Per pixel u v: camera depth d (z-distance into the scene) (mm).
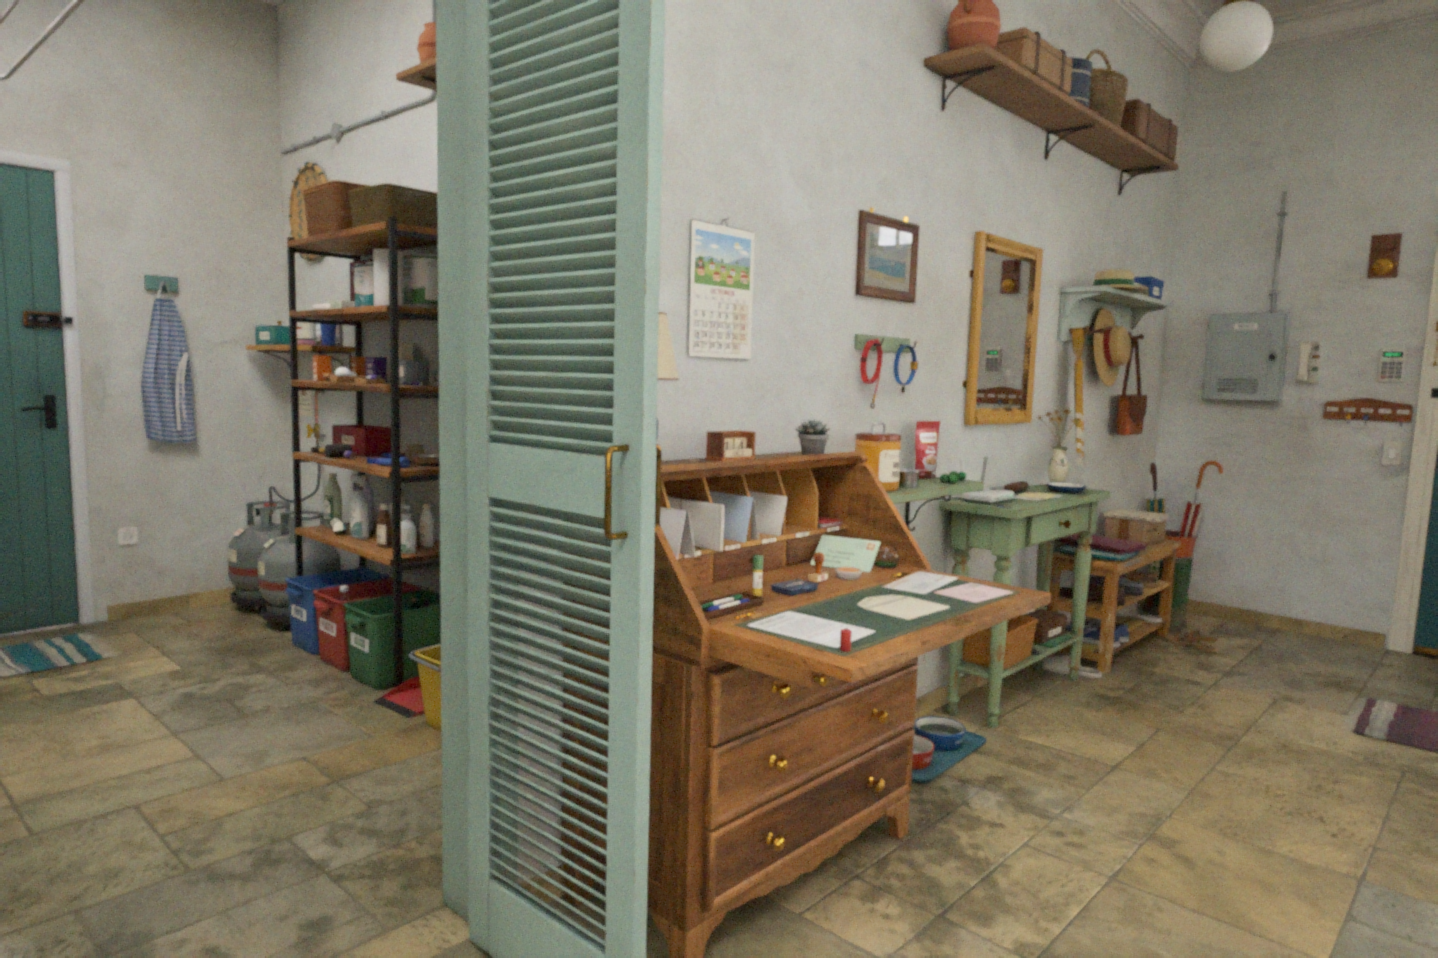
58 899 2083
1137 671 3982
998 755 3040
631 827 1582
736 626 1785
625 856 1598
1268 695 3717
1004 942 2026
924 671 3387
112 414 4235
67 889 2123
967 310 3352
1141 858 2403
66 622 4186
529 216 1664
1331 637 4601
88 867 2218
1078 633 3803
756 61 2378
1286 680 3917
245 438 4678
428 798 2622
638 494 1511
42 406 4037
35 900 2077
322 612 3747
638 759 1564
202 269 4452
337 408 4412
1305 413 4624
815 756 2091
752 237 2421
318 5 4267
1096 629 4054
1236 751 3133
